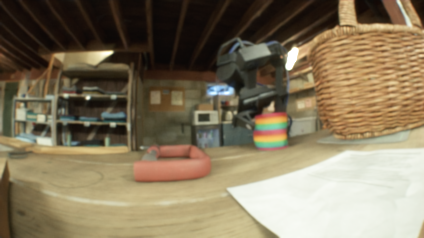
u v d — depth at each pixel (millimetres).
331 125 303
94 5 1323
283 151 287
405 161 80
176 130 3282
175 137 3254
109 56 2191
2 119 1298
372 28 214
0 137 97
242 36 2536
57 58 2229
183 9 1533
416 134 143
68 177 111
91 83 2018
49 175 95
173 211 94
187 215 89
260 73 4384
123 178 149
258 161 234
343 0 232
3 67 1289
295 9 1585
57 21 1283
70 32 1411
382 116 209
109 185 122
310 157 214
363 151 174
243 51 320
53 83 2237
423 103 157
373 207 50
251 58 316
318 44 300
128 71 1950
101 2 1320
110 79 2156
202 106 3115
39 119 1276
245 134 3216
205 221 83
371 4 1022
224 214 91
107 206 82
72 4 1148
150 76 3255
